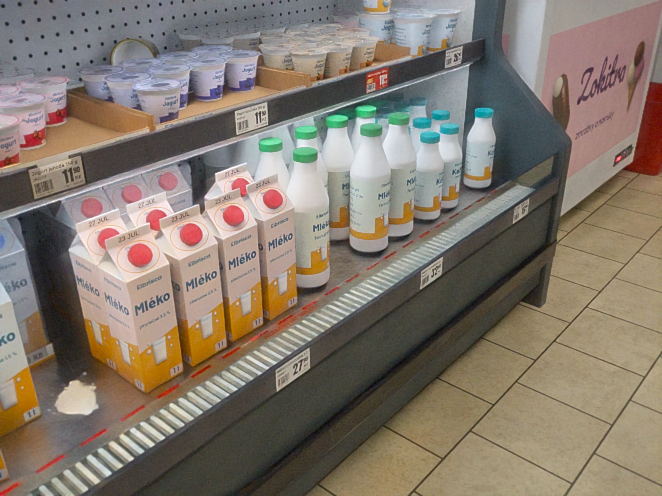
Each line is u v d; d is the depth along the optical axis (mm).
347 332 1025
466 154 1573
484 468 1273
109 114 997
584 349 1611
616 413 1407
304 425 1031
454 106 1672
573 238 2149
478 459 1294
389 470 1271
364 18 1472
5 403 845
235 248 978
